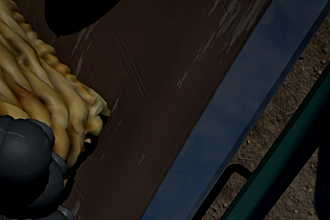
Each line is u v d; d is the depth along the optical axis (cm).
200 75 25.2
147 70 26.2
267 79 23.9
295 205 93.9
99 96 27.3
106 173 30.8
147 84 26.7
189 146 27.6
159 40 25.0
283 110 85.3
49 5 26.1
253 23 22.7
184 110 26.7
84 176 31.6
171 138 27.8
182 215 30.1
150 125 27.9
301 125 26.4
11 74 22.7
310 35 22.0
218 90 25.3
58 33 26.9
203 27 23.8
